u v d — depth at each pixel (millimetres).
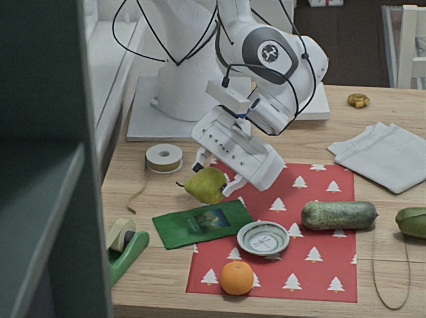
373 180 1914
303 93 1735
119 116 2274
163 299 1639
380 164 1959
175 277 1687
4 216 667
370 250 1744
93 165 763
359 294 1644
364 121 2119
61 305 852
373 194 1889
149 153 1976
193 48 1988
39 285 739
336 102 2189
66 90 725
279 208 1853
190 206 1862
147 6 2588
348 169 1962
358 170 1939
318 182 1924
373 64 3919
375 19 4275
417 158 1974
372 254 1734
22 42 705
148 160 1972
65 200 701
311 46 1728
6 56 714
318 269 1700
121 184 1926
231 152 1736
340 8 4375
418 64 2376
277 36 1688
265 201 1872
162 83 2103
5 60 716
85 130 744
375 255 1731
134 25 2421
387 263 1712
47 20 693
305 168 1966
